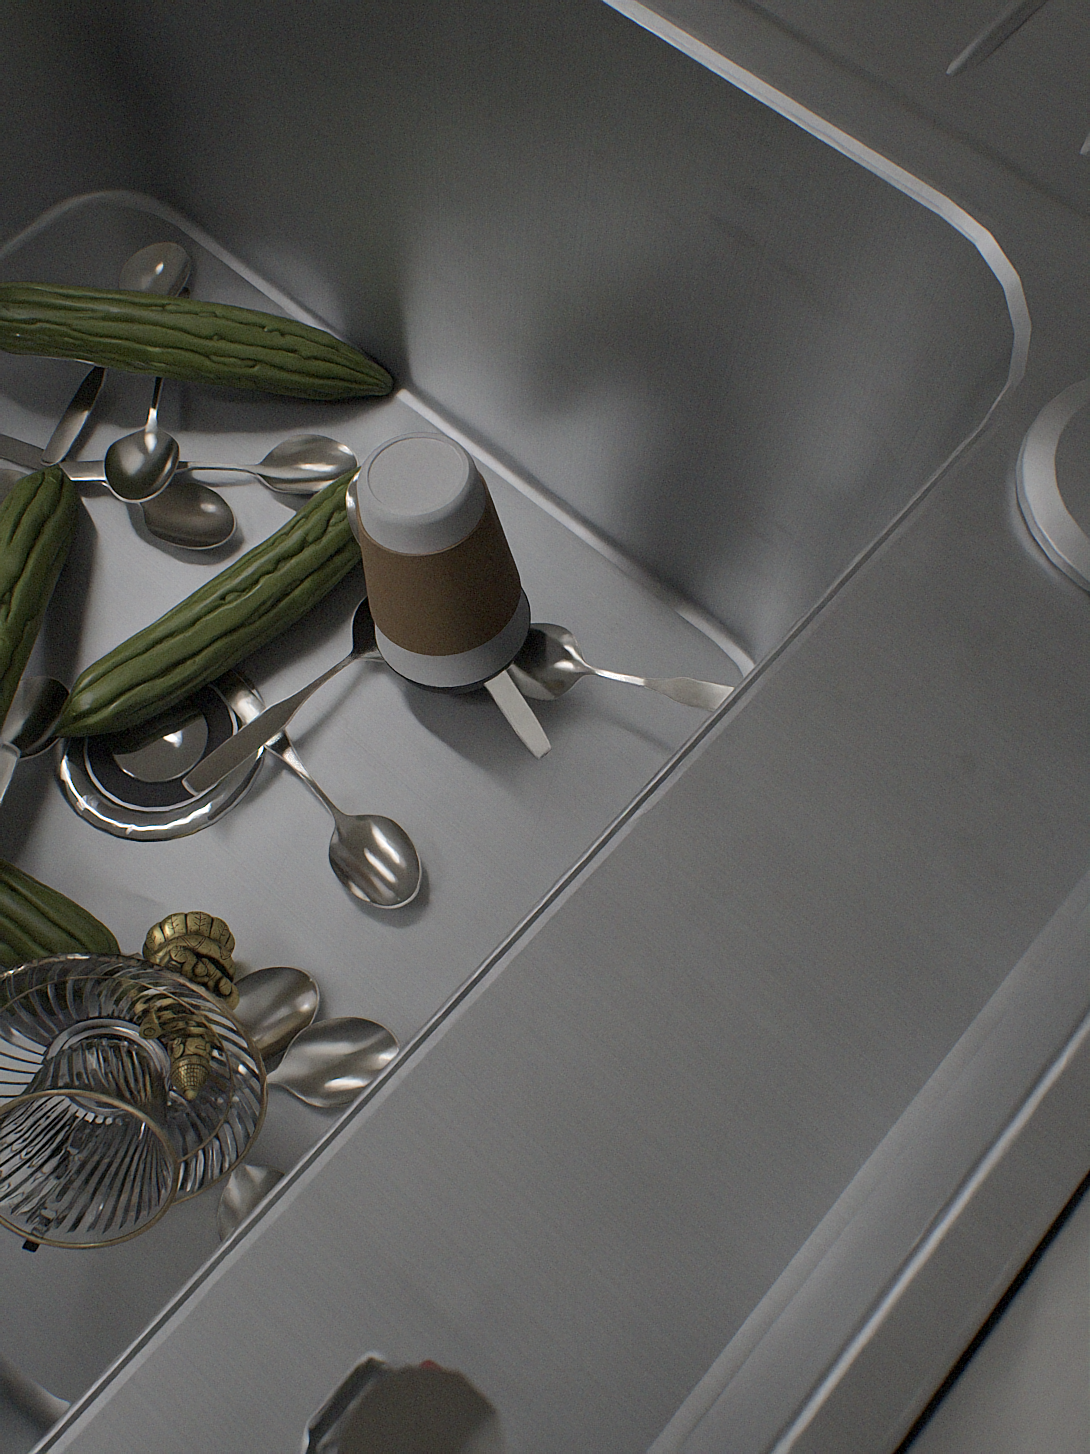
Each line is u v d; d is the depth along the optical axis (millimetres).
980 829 278
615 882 272
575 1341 238
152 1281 473
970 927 270
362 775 550
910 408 398
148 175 655
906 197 351
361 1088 497
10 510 550
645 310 461
